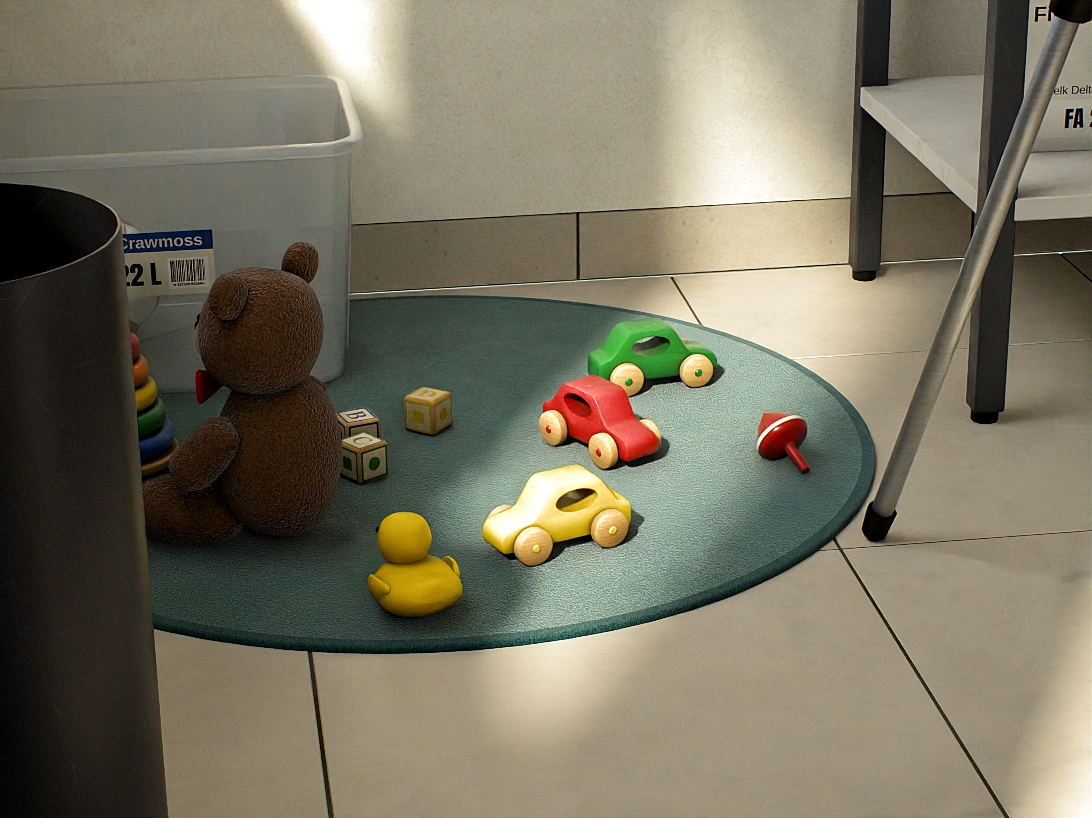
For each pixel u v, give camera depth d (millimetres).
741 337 2550
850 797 1685
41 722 1320
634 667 1866
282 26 2575
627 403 2229
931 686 1833
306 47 2586
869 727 1776
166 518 2040
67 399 1275
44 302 1248
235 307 1964
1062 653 1880
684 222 2721
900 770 1718
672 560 2031
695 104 2673
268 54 2583
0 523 1271
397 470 2215
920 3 2669
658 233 2721
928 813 1664
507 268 2709
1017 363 2469
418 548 1930
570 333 2550
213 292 1950
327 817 1668
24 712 1313
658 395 2382
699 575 2003
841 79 2687
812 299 2660
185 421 2332
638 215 2709
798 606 1961
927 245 2774
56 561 1296
